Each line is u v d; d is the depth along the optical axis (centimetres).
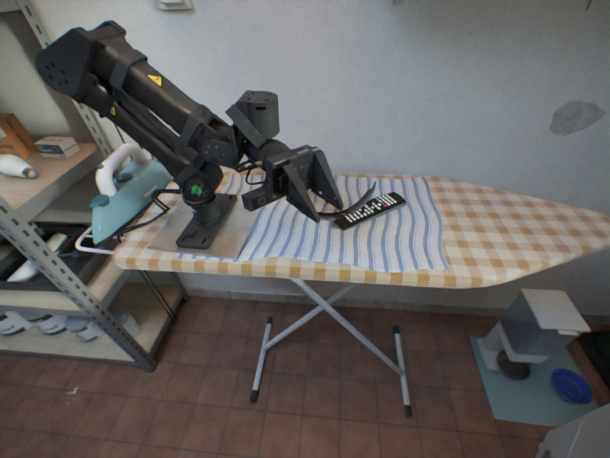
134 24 72.7
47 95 87.7
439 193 74.0
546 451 81.5
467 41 68.4
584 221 64.6
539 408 112.6
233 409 115.6
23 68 82.8
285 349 133.3
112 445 107.9
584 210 67.4
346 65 74.3
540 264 56.1
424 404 115.0
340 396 118.0
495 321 140.7
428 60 71.8
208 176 55.9
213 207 62.2
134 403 118.3
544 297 102.9
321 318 144.6
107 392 121.7
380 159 91.5
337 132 86.8
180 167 54.0
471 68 72.1
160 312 138.5
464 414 112.1
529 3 62.7
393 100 79.0
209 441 108.0
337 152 91.2
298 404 116.3
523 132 81.5
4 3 65.2
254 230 65.3
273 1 66.8
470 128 82.2
